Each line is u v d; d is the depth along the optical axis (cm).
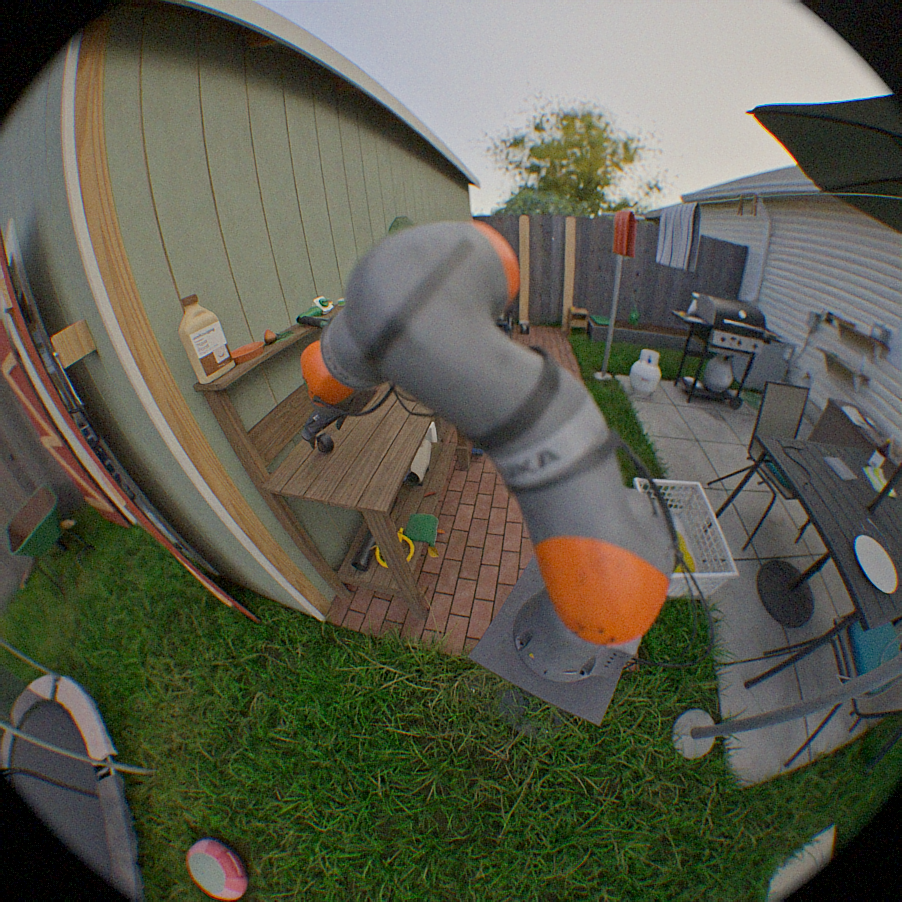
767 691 67.4
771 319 273.8
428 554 156.9
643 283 385.0
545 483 28.8
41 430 104.3
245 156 56.0
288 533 102.2
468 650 114.6
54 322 42.2
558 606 31.8
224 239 61.3
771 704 62.0
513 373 24.8
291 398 98.5
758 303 296.4
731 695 73.6
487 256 24.8
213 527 87.0
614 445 29.1
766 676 65.0
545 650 49.9
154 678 83.9
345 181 106.9
